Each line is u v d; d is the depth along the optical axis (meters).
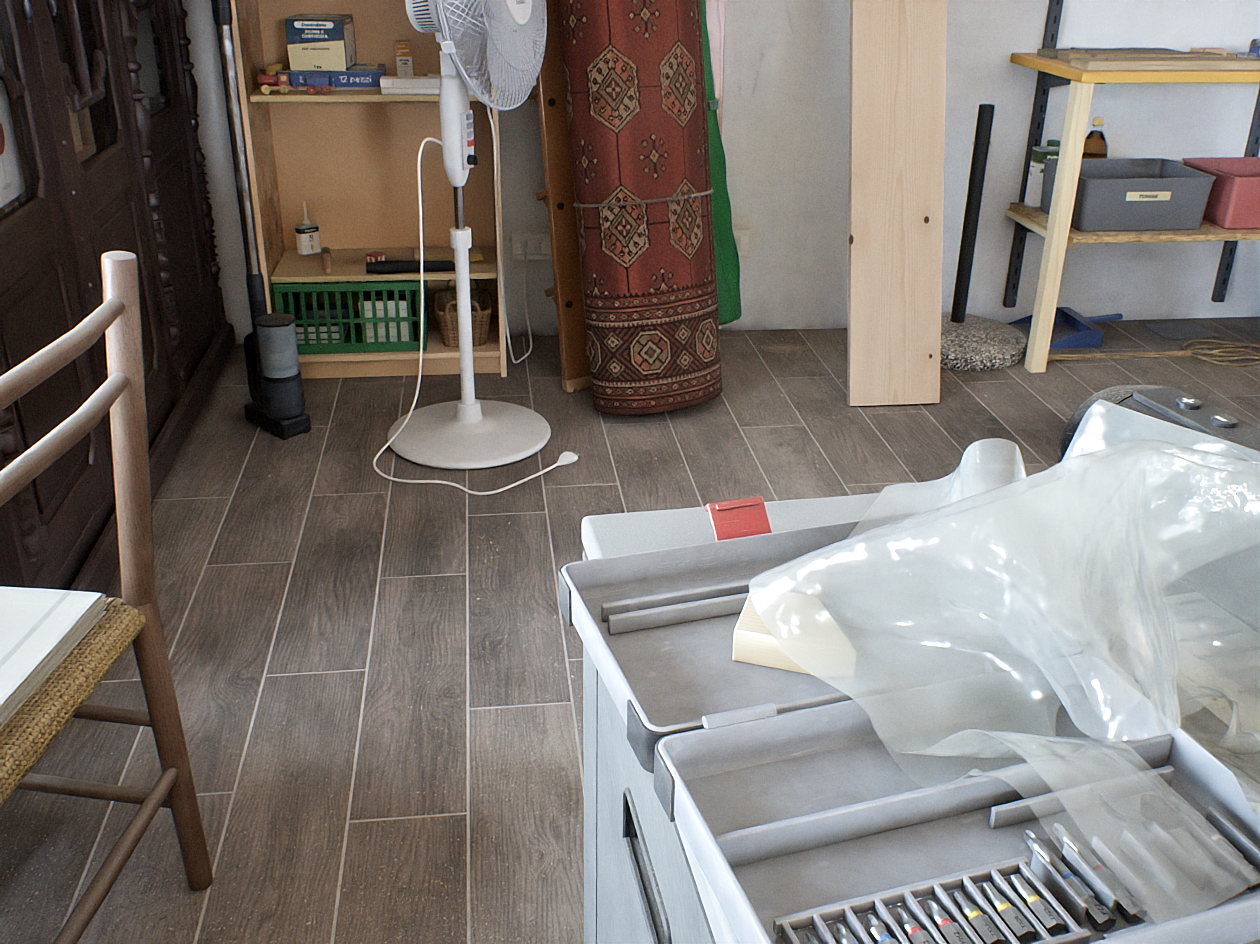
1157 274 3.890
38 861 1.658
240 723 1.942
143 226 2.688
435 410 3.073
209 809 1.758
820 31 3.433
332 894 1.611
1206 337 3.774
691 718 0.547
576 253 3.189
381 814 1.753
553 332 3.715
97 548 2.217
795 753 0.524
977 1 3.454
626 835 0.641
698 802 0.495
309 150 3.376
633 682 0.572
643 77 2.821
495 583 2.355
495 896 1.612
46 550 2.022
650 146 2.869
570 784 1.820
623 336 2.987
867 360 3.190
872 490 2.757
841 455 2.931
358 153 3.397
